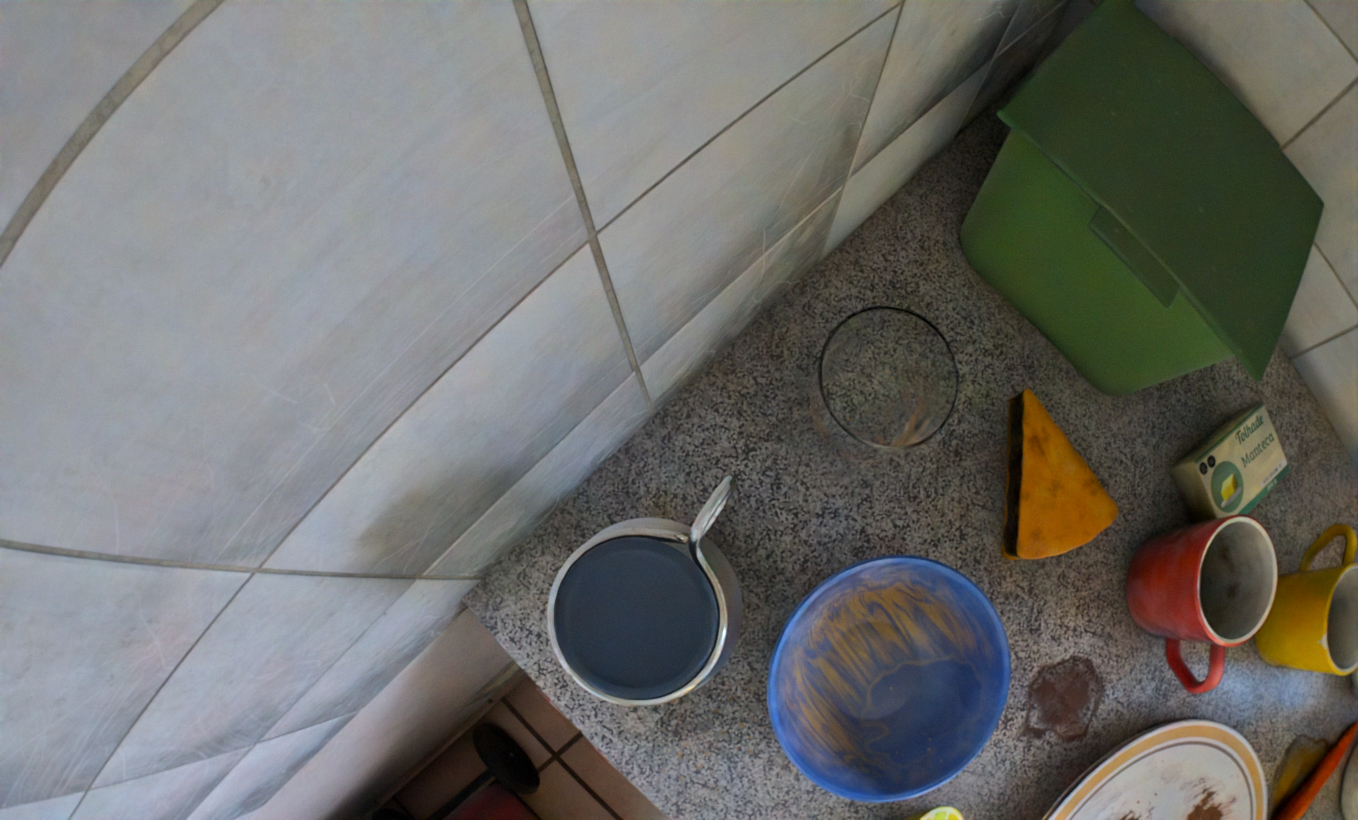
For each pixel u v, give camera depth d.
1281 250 0.315
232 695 0.252
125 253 0.086
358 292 0.149
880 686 0.433
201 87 0.078
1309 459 0.462
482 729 1.187
